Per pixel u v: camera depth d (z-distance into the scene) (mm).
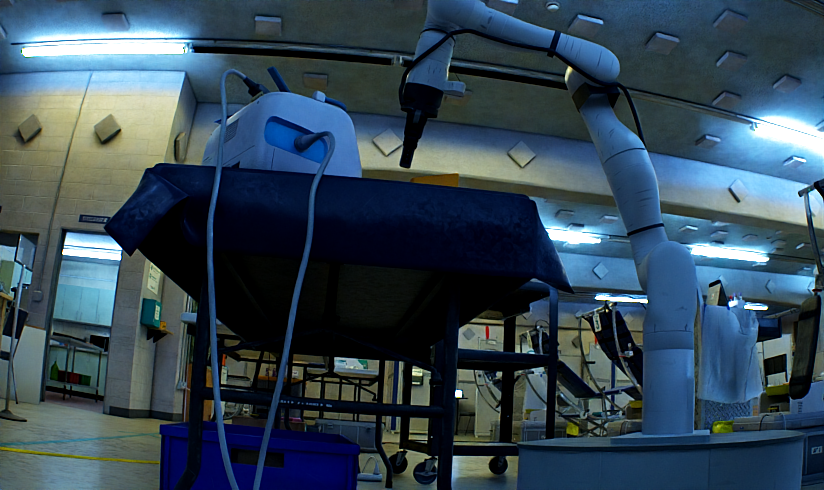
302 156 1160
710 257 13187
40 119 6354
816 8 4420
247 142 1119
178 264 1307
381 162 7677
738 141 7655
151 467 2247
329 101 1247
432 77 1088
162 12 5578
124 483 1723
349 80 7020
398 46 6285
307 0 5509
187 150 7356
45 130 6329
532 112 7543
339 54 6242
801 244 11831
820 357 12084
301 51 6192
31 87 6440
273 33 5944
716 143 7656
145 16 5619
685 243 12449
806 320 2131
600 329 4935
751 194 8459
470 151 7892
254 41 6170
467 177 7817
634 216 1041
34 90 6436
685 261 952
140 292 6049
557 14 5524
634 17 5399
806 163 7988
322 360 4262
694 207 8239
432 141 7852
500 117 7741
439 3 1059
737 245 12348
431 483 2801
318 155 1189
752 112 6826
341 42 6237
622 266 13812
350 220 1023
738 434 925
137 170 6383
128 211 923
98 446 2622
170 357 6679
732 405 2835
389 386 11477
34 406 4537
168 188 945
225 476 1107
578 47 1072
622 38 5777
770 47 5428
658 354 928
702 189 8318
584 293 17855
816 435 2127
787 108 6565
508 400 3524
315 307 2179
